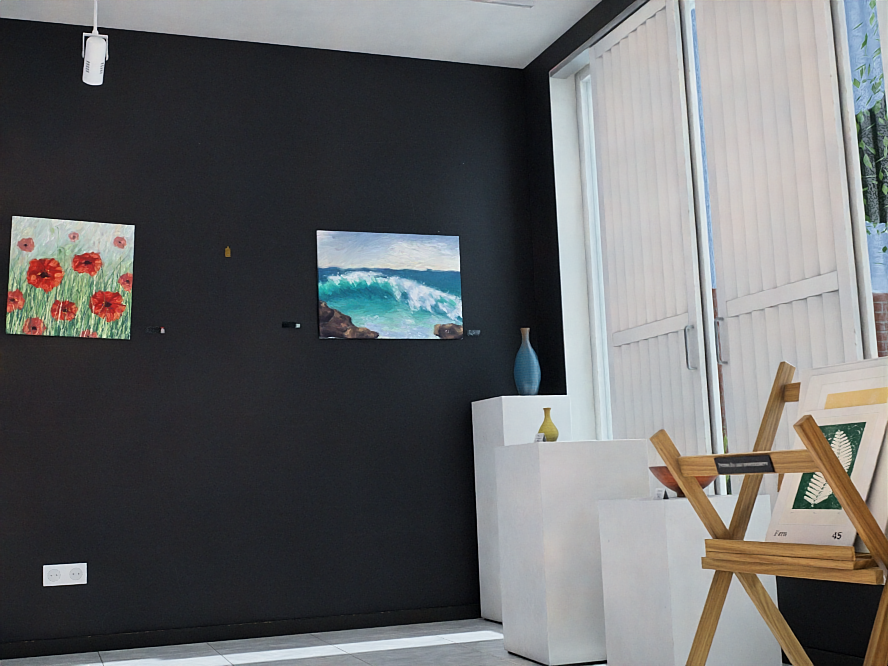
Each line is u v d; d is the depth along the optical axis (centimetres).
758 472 250.1
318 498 490.9
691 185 420.4
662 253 435.2
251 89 506.4
